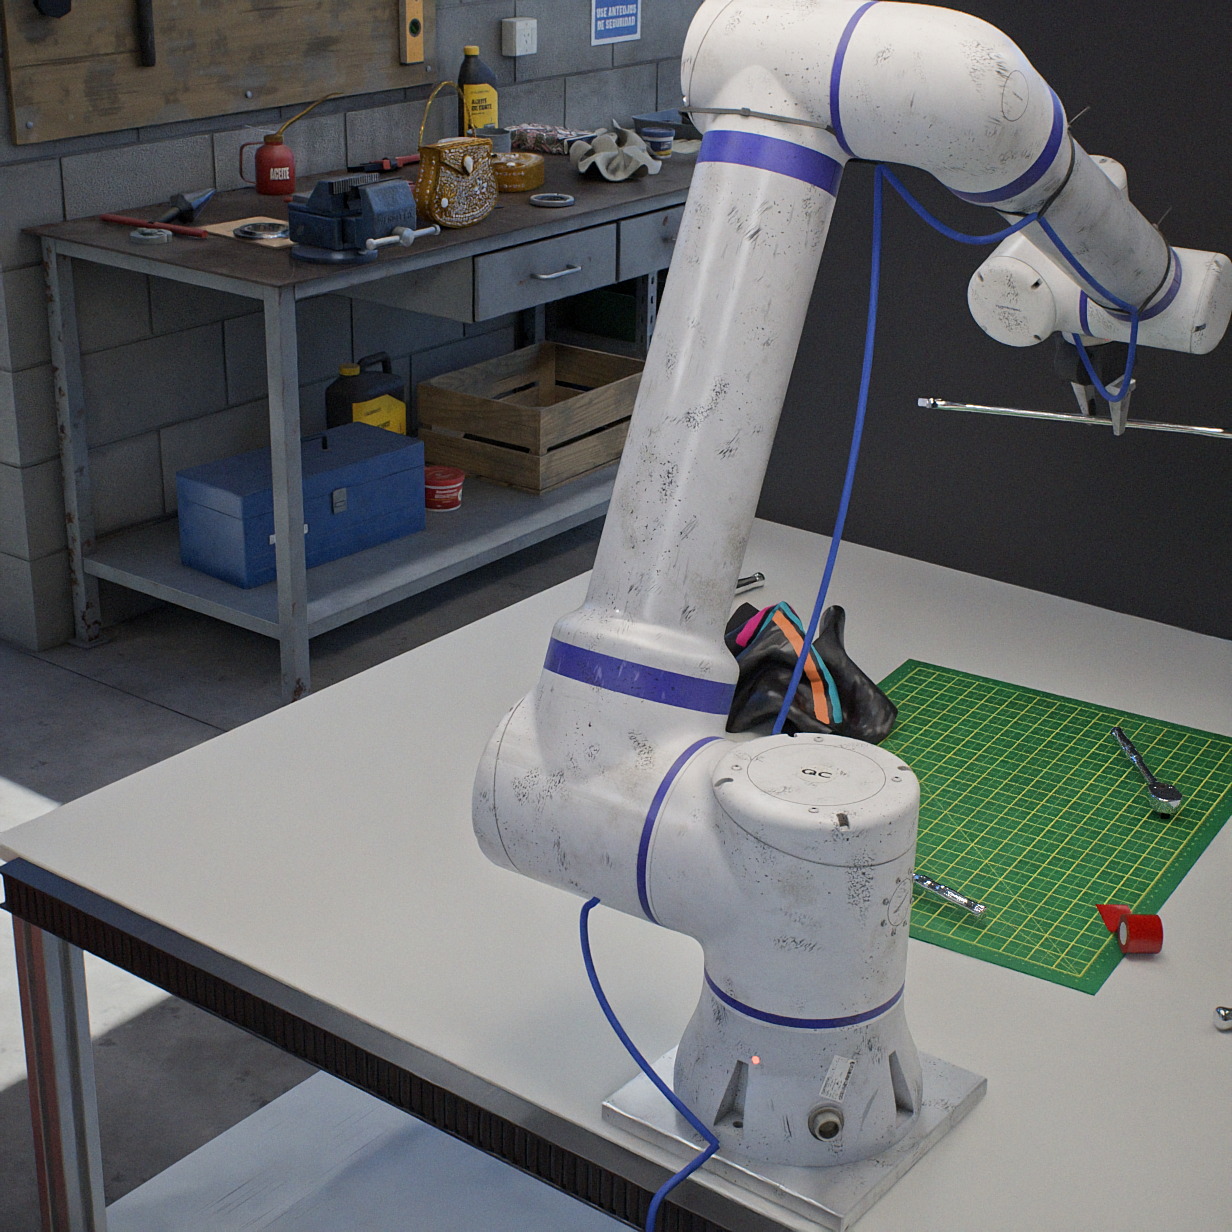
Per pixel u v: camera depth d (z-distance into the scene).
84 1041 2.183
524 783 1.661
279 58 4.477
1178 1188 1.611
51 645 4.390
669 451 1.646
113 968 3.240
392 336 5.008
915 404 2.803
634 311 5.357
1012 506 2.758
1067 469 2.693
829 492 2.930
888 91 1.580
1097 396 2.638
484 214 4.205
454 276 4.198
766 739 1.635
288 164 4.417
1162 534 2.639
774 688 2.317
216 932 1.929
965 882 2.038
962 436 2.773
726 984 1.598
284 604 3.978
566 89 5.312
